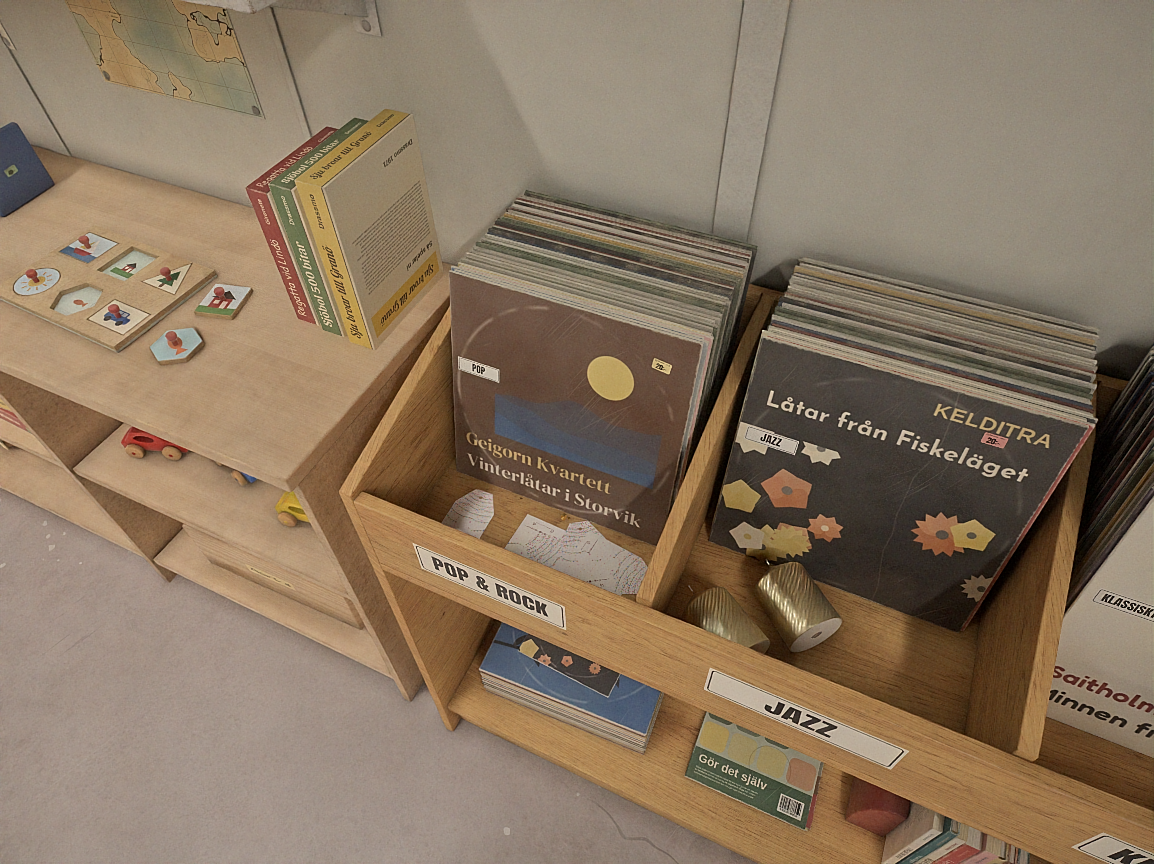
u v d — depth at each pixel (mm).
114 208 1323
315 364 1054
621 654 852
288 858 1351
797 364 793
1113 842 673
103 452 1418
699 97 827
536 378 913
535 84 904
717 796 1289
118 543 1682
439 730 1490
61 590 1718
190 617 1665
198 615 1667
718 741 1336
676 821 1359
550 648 1349
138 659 1604
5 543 1805
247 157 1229
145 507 1587
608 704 1286
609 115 890
